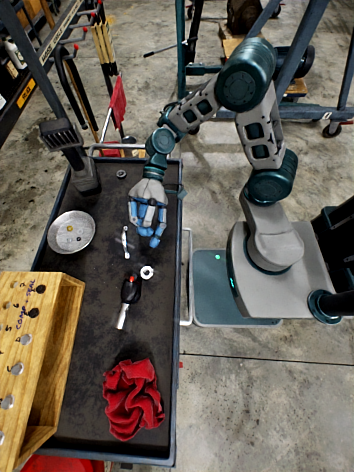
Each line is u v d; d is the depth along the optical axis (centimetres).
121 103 122.4
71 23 81.6
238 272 59.9
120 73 121.8
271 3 122.4
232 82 37.0
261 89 36.0
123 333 54.1
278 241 55.3
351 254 52.9
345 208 54.7
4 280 47.0
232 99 39.4
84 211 71.9
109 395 45.6
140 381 45.7
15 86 237.2
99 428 45.6
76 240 65.2
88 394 48.4
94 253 64.6
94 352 52.3
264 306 55.5
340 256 55.7
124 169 80.4
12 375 38.7
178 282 57.9
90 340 53.5
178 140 55.7
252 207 60.9
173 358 49.6
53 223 65.7
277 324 107.7
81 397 48.2
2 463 33.3
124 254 64.2
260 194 55.9
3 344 41.1
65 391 48.8
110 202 73.4
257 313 54.8
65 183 76.0
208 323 108.6
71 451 42.6
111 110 106.7
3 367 39.3
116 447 44.3
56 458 75.6
